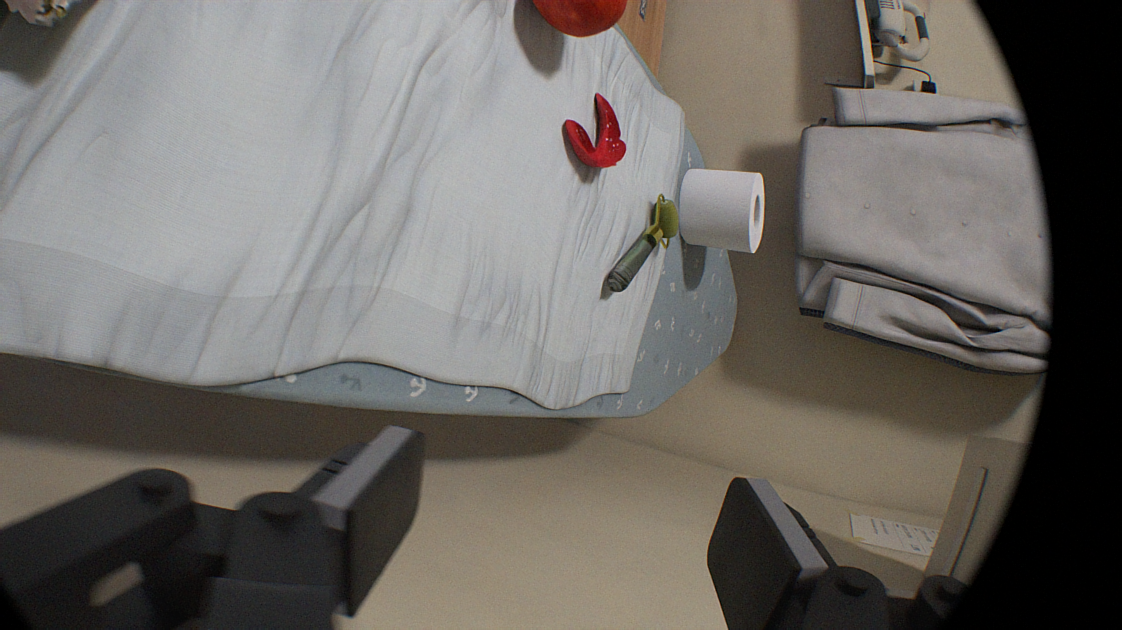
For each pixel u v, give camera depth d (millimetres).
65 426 286
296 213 231
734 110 1087
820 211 758
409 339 297
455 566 318
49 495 193
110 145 155
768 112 1029
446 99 291
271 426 515
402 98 266
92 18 134
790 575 55
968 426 613
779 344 933
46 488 197
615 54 432
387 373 291
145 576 52
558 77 373
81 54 135
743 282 1010
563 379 439
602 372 496
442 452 627
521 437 855
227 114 195
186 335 195
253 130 206
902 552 421
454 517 413
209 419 459
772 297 962
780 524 68
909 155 647
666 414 1057
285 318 233
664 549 424
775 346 937
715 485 755
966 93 683
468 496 480
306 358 243
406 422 744
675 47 1218
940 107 600
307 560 51
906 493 674
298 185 229
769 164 1013
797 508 650
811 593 53
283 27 205
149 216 176
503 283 358
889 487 704
